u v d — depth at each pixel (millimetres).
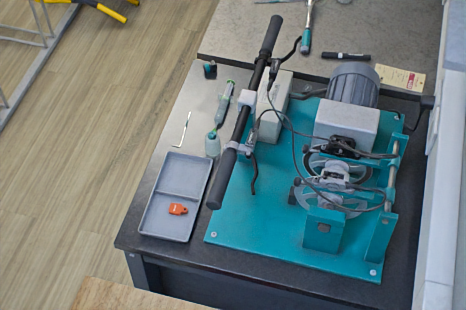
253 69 1809
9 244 2458
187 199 1507
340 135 1440
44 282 2361
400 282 1383
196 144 1614
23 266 2401
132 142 2762
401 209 1496
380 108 1687
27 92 2940
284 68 1777
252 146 1311
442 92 1491
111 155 2719
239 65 1811
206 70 1744
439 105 1475
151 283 1639
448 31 813
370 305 1351
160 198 1511
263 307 1722
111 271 2388
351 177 1444
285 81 1610
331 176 1306
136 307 1349
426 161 1581
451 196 1304
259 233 1444
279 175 1541
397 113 1638
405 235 1454
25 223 2515
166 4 3316
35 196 2592
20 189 2613
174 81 2982
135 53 3096
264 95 1581
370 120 1425
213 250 1431
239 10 1926
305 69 1775
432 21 1896
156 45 3130
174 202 1504
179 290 1784
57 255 2429
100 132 2796
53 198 2586
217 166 1572
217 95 1716
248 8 1932
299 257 1407
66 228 2501
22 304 2309
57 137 2779
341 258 1405
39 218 2529
